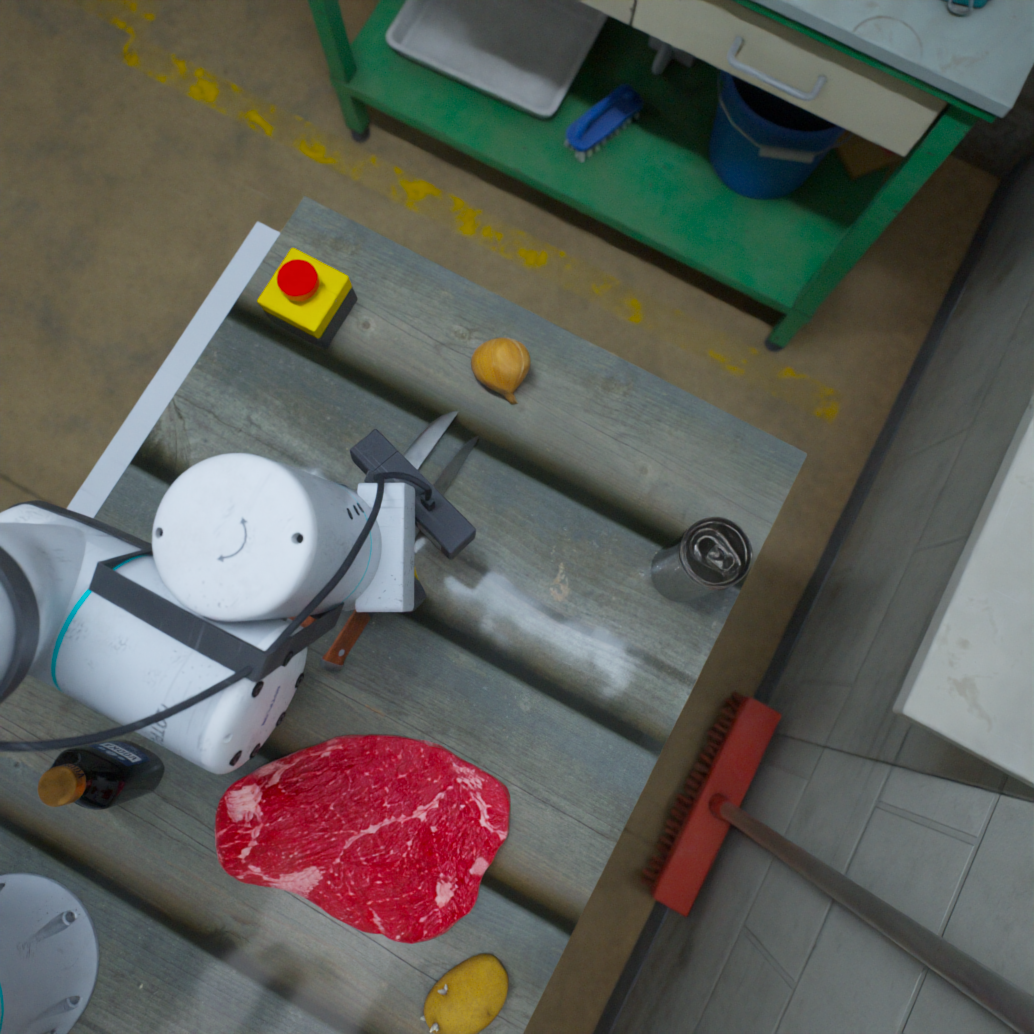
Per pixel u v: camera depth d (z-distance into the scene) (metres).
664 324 1.831
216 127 1.908
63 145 1.894
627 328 1.828
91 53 1.940
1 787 0.812
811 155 1.459
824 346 1.827
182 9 1.966
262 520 0.481
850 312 1.843
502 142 1.689
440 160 1.900
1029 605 0.696
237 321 0.907
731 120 1.471
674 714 0.834
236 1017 0.776
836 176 1.685
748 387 1.806
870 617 1.315
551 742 0.827
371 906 0.780
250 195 1.877
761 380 1.810
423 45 1.726
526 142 1.690
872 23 0.992
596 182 1.675
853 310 1.844
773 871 1.174
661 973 1.387
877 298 1.849
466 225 1.870
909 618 1.175
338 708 0.830
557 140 1.691
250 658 0.486
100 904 0.793
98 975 0.781
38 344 1.803
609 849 0.808
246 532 0.480
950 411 1.450
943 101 1.040
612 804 0.816
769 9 1.025
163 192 1.875
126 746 0.793
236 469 0.487
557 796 0.817
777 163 1.531
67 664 0.505
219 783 0.815
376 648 0.842
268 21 1.963
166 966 0.783
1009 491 0.714
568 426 0.889
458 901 0.781
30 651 0.440
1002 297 1.497
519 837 0.809
